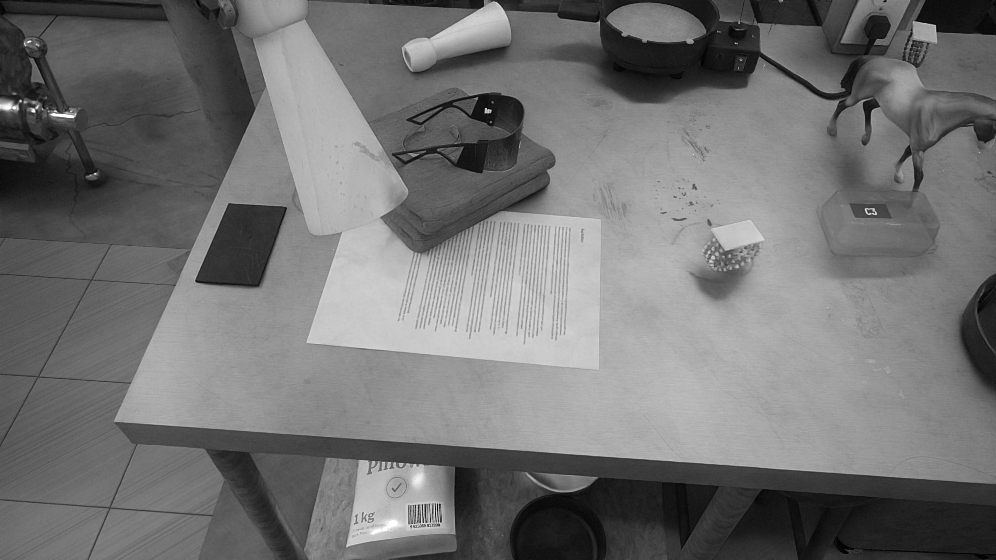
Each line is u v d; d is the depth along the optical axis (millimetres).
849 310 778
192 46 1391
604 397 706
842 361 736
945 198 890
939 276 810
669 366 730
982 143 788
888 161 932
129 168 2225
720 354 740
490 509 1291
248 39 2675
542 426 685
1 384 1738
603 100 1005
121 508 1551
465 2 2636
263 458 1626
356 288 787
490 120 879
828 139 958
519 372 723
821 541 1163
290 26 389
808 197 888
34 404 1705
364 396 703
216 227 843
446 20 1128
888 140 958
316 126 401
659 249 830
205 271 795
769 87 1029
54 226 2067
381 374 720
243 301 775
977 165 929
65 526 1523
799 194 891
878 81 854
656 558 1240
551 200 878
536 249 826
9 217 2087
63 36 2672
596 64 1059
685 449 672
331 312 766
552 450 670
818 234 848
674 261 819
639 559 1239
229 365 724
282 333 749
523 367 727
